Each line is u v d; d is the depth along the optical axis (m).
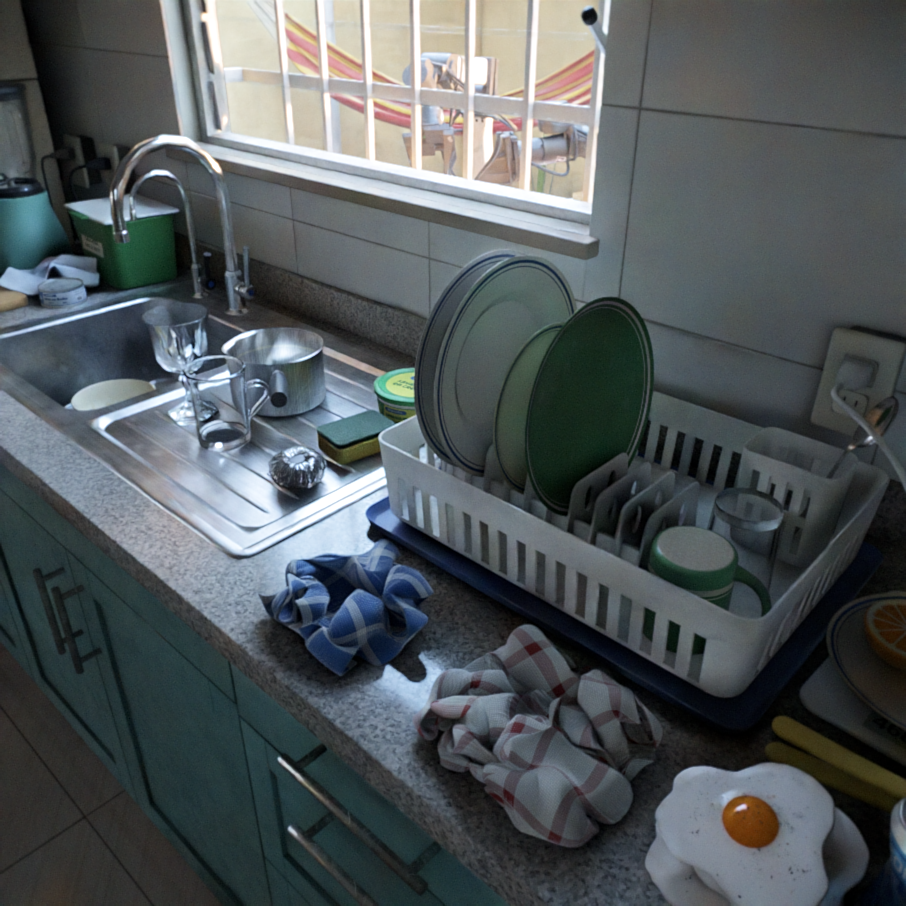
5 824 1.621
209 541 0.925
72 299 1.588
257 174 1.480
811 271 0.898
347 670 0.750
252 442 1.131
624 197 1.022
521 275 0.904
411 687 0.736
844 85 0.809
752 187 0.908
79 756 1.764
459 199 1.254
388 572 0.808
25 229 1.707
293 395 1.184
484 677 0.692
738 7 0.850
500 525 0.808
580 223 1.133
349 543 0.925
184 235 1.783
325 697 0.725
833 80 0.814
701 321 1.011
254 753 0.983
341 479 1.051
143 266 1.675
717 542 0.740
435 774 0.655
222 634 0.802
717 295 0.984
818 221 0.873
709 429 0.967
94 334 1.574
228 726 1.013
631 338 0.911
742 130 0.893
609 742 0.653
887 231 0.831
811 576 0.717
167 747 1.272
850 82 0.805
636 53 0.943
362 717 0.706
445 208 1.204
